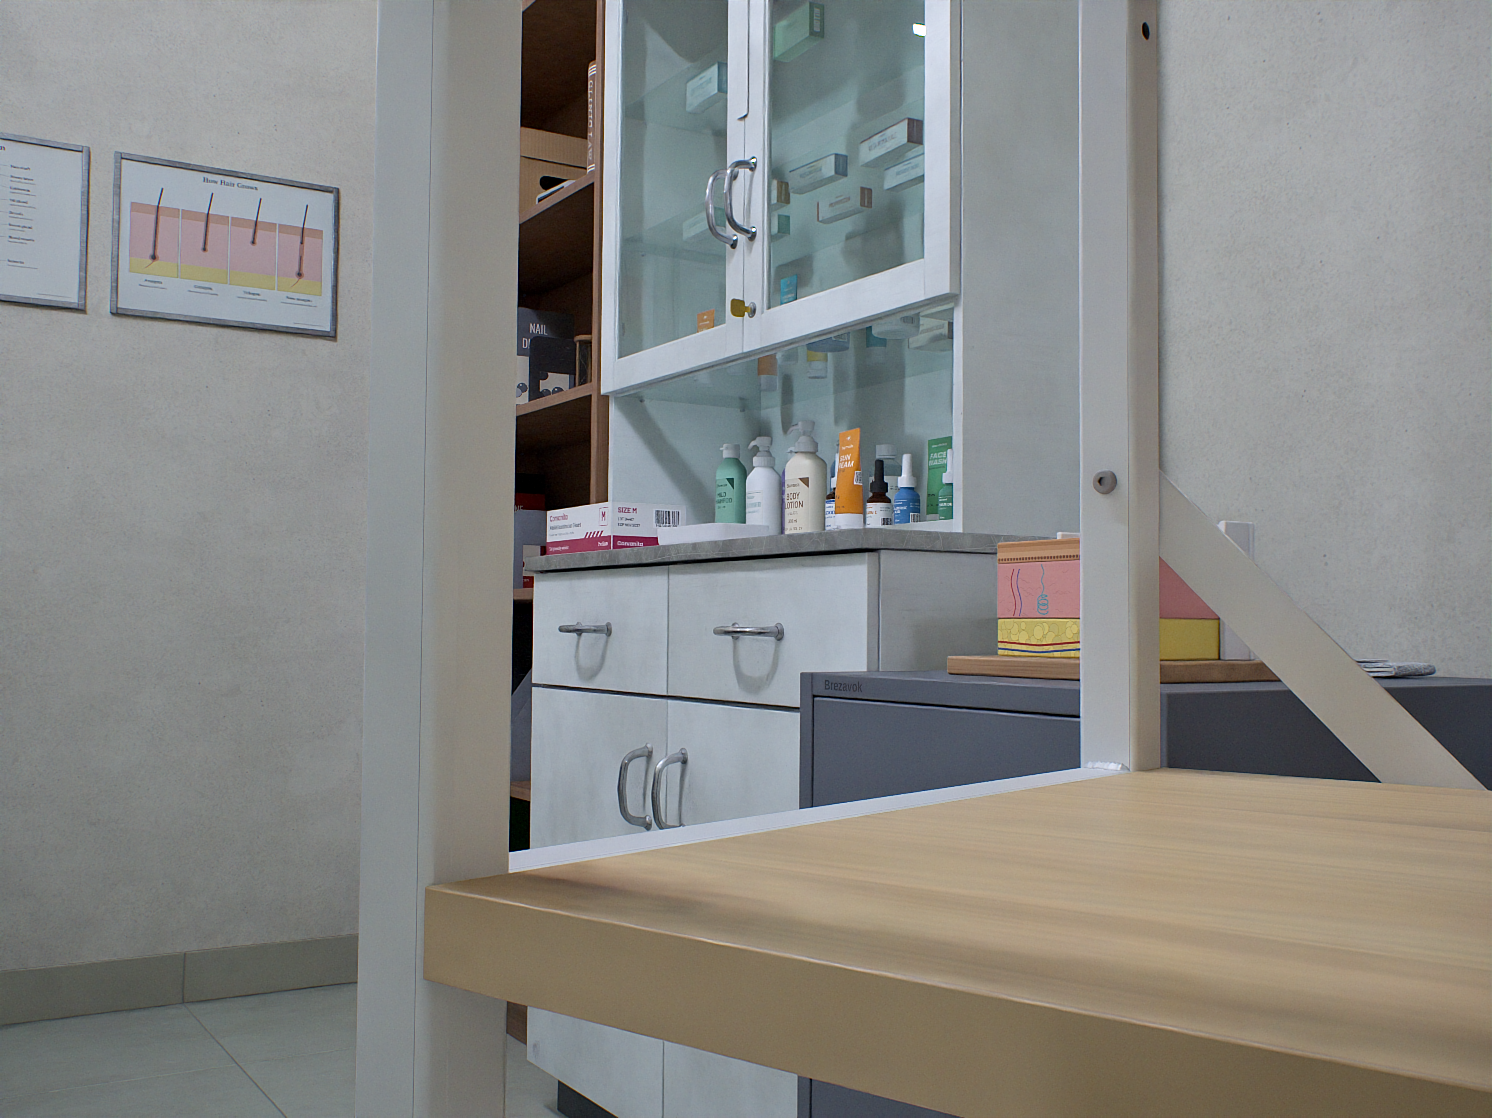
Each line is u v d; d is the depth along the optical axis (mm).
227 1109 2278
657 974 217
